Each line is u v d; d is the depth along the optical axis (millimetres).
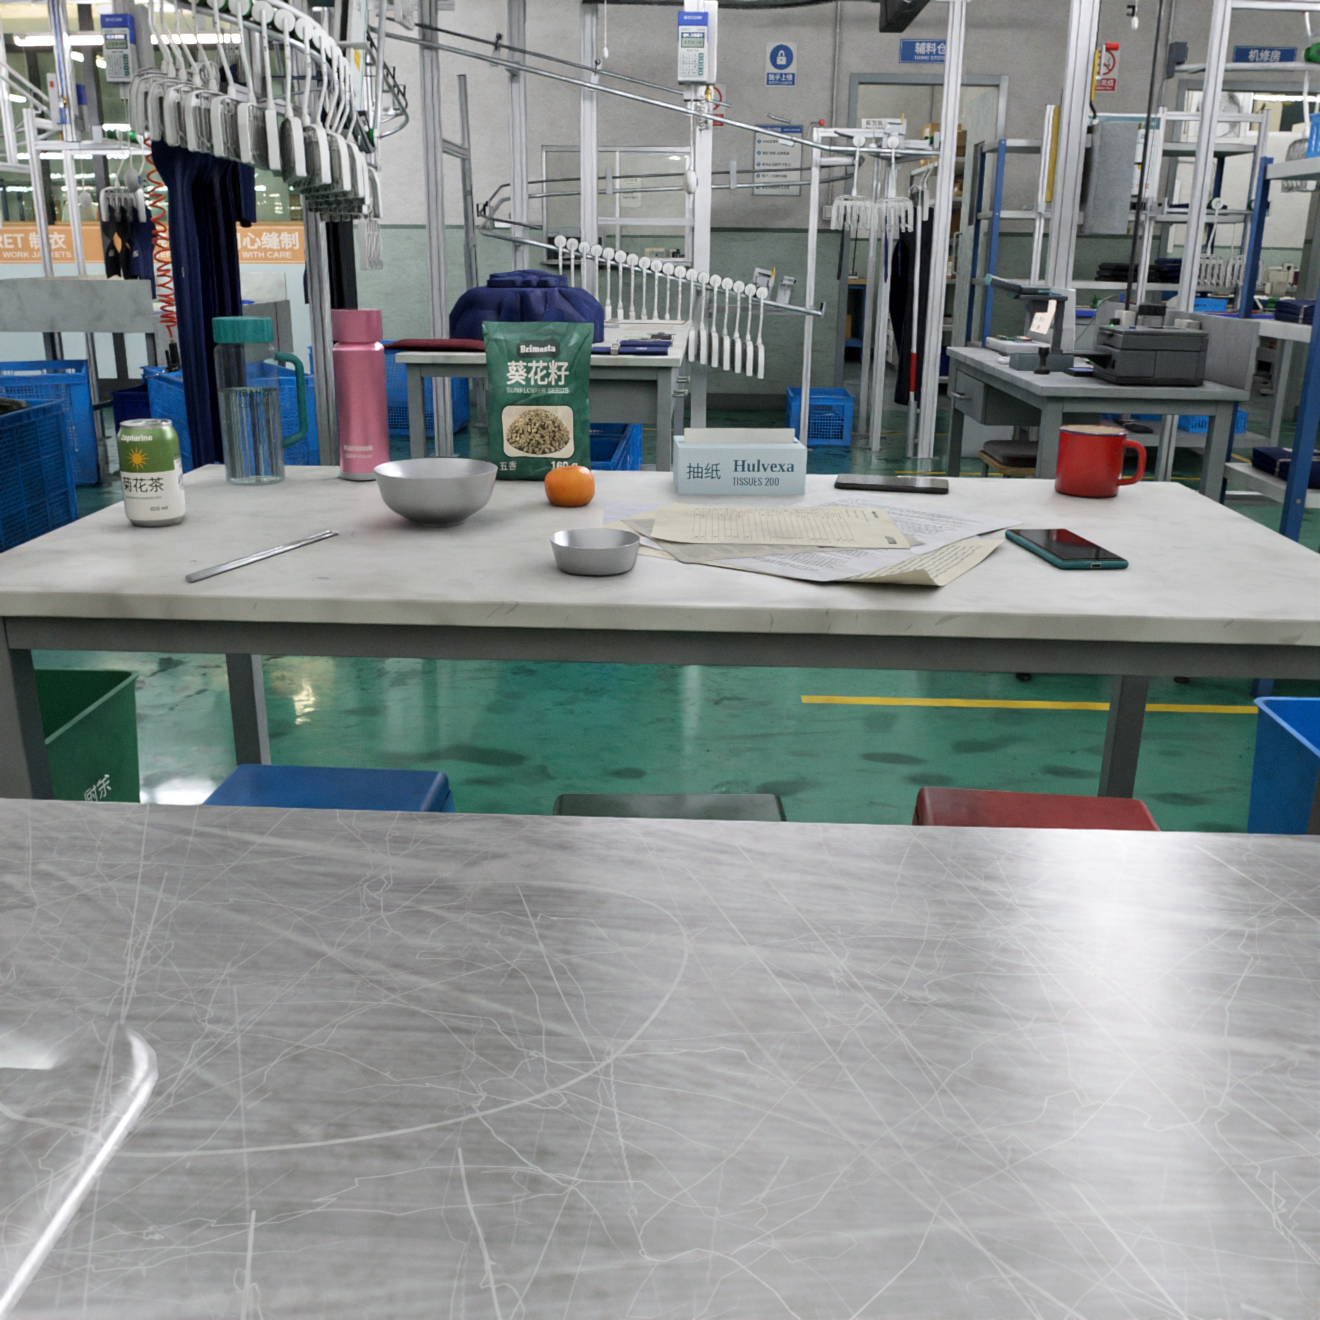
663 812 1390
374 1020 220
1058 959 242
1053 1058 212
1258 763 1822
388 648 1153
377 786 1447
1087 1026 220
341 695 3011
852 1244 171
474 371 3472
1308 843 290
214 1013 221
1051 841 290
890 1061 210
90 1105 190
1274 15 7619
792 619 1103
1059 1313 160
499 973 235
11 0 6065
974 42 7745
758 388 8479
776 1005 226
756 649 1139
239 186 5673
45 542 1309
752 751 2705
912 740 2776
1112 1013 224
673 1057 211
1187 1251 170
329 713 2893
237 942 244
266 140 3459
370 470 1663
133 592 1123
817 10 7724
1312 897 266
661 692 3059
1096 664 1130
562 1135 192
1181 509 1554
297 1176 182
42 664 3205
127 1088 196
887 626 1101
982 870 276
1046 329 3853
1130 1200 179
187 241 3569
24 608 1128
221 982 230
